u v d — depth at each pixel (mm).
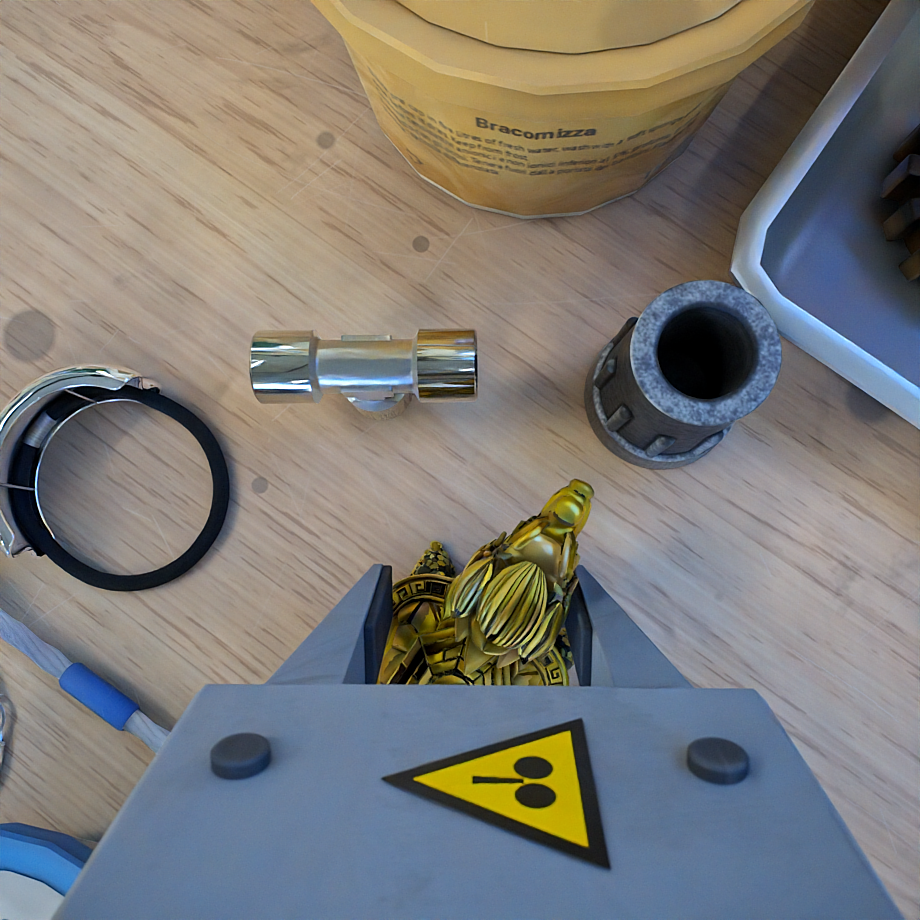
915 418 182
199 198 223
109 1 231
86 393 212
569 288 217
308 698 97
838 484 210
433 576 182
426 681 169
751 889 67
